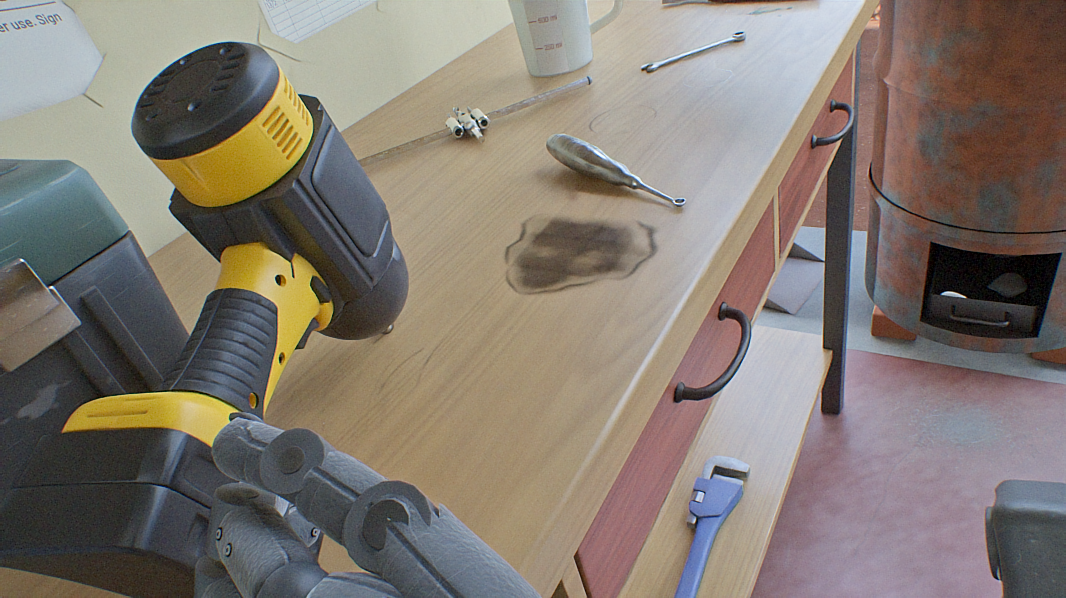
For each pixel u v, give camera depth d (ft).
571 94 2.697
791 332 4.707
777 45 2.603
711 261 1.572
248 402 1.024
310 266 1.220
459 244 1.906
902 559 3.854
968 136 3.909
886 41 4.217
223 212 1.104
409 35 3.293
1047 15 3.391
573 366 1.372
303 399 1.492
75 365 1.357
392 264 1.396
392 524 0.534
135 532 0.754
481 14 3.724
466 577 0.498
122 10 2.194
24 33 1.994
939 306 4.734
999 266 5.095
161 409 0.855
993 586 3.626
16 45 1.983
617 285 1.566
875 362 5.112
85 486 0.802
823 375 4.325
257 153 1.062
